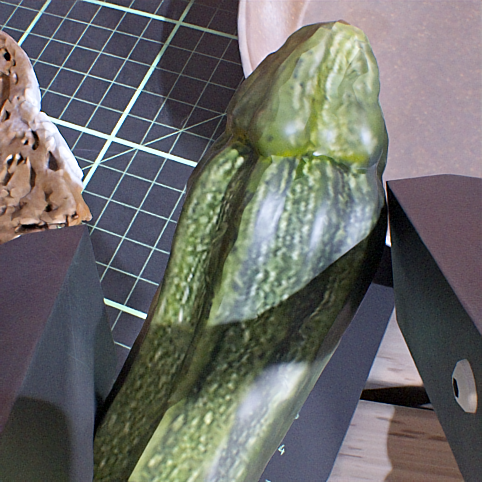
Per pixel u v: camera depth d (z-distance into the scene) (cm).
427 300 10.7
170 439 10.9
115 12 28.0
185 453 10.9
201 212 11.7
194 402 11.1
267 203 11.1
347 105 11.6
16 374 8.7
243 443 11.3
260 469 11.8
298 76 11.4
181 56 26.8
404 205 11.7
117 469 10.9
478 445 8.8
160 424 11.0
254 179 11.2
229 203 11.5
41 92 26.7
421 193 12.1
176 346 11.5
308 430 20.9
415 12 25.7
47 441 9.1
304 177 11.3
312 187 11.3
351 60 11.9
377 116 11.7
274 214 11.2
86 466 10.7
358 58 11.9
